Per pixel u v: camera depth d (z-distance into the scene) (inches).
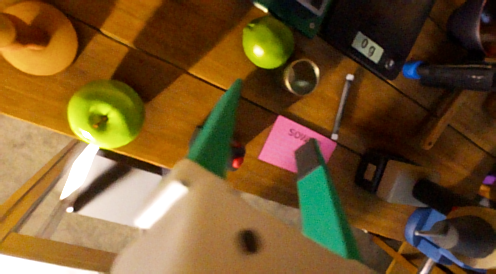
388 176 16.95
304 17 14.22
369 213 20.91
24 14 10.65
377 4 15.57
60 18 11.08
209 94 14.51
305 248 2.98
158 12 12.70
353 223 20.62
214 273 2.03
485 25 18.35
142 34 12.73
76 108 10.32
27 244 14.88
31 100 11.96
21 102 11.85
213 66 14.19
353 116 17.97
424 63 17.66
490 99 21.60
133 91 11.47
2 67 11.29
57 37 11.22
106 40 12.31
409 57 18.22
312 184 6.70
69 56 11.54
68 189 41.31
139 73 13.13
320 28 15.57
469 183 24.25
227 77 14.58
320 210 5.95
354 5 15.11
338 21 15.05
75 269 14.85
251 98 15.33
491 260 9.67
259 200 59.65
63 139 44.13
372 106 18.27
